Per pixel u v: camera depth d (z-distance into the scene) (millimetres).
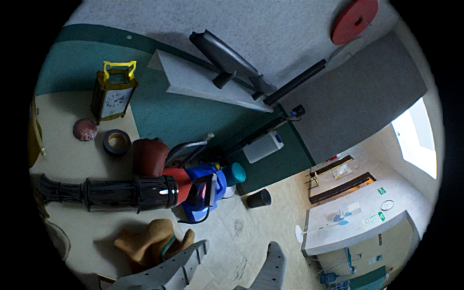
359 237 1689
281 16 346
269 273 55
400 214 1261
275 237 1923
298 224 2766
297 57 654
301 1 295
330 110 1173
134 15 170
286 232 2231
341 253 2201
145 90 384
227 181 1423
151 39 247
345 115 1109
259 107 729
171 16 220
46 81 103
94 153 213
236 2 253
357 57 942
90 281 75
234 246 1321
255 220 1796
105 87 179
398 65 705
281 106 1403
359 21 425
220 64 355
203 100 637
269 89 685
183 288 55
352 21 405
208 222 1265
